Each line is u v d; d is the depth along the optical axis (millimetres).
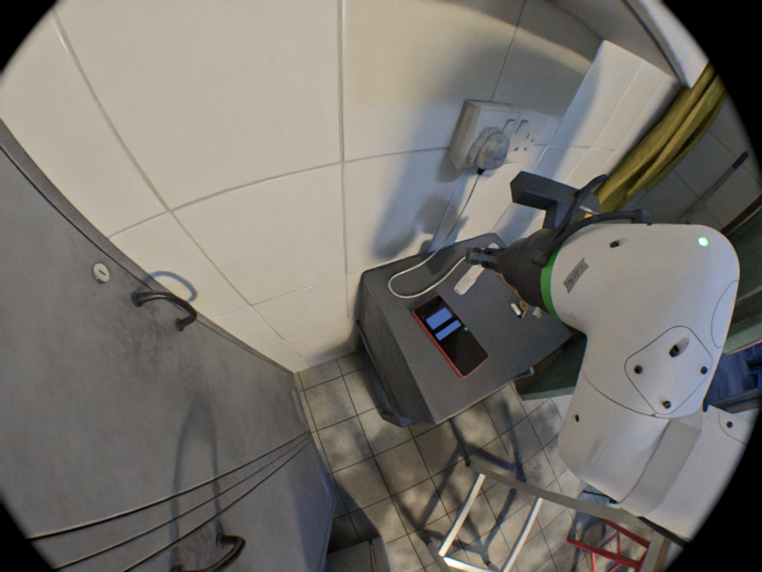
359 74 171
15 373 63
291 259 363
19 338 73
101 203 160
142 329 219
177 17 82
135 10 63
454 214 428
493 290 466
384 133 235
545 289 186
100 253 176
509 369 383
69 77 69
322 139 217
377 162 267
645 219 110
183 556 116
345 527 749
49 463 62
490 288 468
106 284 178
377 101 200
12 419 51
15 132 63
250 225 275
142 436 159
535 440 921
